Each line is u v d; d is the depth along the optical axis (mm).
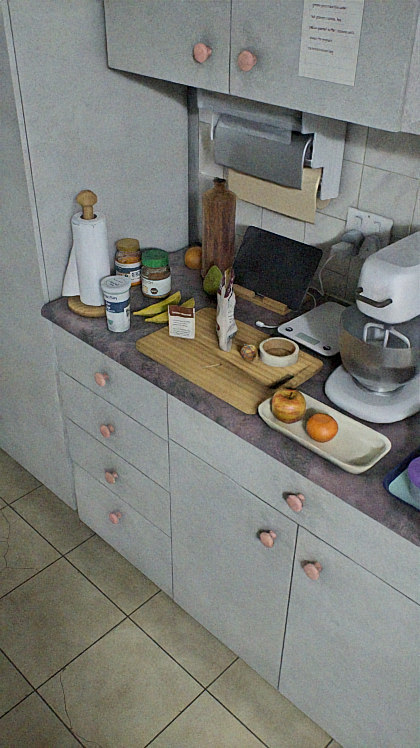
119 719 1796
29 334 1997
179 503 1749
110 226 1910
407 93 1165
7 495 2473
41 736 1758
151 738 1756
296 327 1668
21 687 1867
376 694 1476
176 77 1502
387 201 1622
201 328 1679
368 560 1315
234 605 1761
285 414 1359
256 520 1531
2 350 2185
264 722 1793
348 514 1302
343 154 1655
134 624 2034
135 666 1922
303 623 1566
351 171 1658
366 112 1213
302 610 1547
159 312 1741
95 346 1670
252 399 1439
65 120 1668
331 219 1758
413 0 1078
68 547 2275
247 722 1793
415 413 1406
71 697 1845
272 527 1498
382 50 1147
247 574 1653
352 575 1368
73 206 1790
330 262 1817
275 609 1628
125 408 1747
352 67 1196
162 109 1874
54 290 1858
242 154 1700
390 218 1635
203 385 1486
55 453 2219
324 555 1407
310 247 1737
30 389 2153
